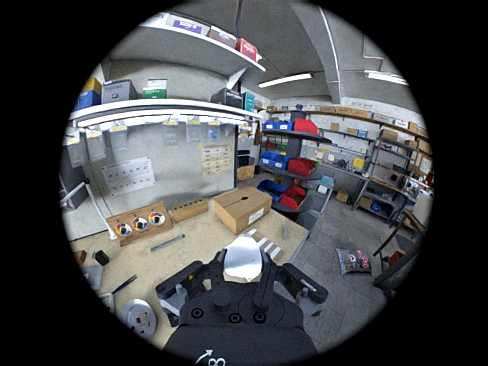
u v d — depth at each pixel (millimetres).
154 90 208
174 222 463
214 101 441
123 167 308
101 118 109
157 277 207
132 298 105
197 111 319
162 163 451
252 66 380
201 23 200
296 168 621
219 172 728
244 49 315
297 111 613
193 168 588
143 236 323
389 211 1230
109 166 253
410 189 725
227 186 826
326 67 822
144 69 204
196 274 80
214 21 419
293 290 64
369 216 1493
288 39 658
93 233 195
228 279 264
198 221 500
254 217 501
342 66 769
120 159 288
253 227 499
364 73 609
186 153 528
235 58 317
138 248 272
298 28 439
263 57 1099
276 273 86
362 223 1348
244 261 108
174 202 561
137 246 278
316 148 2662
